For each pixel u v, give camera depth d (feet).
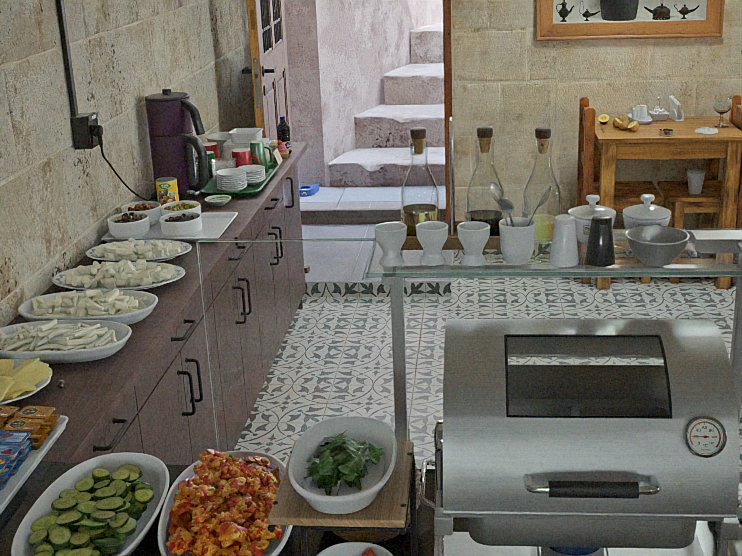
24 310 8.682
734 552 5.182
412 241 5.277
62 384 7.380
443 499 4.366
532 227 4.951
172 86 13.557
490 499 4.345
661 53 16.791
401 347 5.745
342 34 21.077
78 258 10.314
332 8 20.618
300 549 5.409
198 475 5.780
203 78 15.061
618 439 4.269
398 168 20.924
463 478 4.334
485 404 4.365
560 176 17.662
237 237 10.837
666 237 5.074
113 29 11.338
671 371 4.368
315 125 20.791
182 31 13.983
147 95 12.498
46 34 9.523
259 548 5.109
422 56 24.076
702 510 4.268
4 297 8.675
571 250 4.944
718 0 16.353
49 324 7.992
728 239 5.049
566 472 4.286
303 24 20.076
